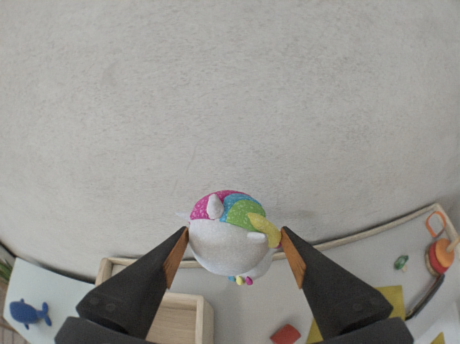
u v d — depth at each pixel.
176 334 0.247
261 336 0.250
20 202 0.239
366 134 0.209
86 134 0.176
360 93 0.173
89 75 0.136
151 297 0.069
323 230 0.353
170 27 0.124
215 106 0.177
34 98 0.129
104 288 0.060
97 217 0.273
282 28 0.132
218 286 0.332
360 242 0.370
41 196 0.232
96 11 0.097
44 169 0.197
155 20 0.118
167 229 0.301
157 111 0.174
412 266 0.283
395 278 0.278
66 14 0.086
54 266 0.501
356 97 0.176
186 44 0.137
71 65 0.123
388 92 0.170
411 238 0.341
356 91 0.171
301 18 0.125
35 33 0.082
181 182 0.236
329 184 0.263
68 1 0.077
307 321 0.261
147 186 0.235
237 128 0.195
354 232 0.389
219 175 0.233
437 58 0.124
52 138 0.169
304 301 0.293
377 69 0.152
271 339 0.228
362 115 0.191
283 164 0.231
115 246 0.340
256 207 0.135
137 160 0.208
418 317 0.180
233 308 0.296
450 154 0.257
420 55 0.129
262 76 0.161
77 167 0.203
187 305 0.250
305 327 0.252
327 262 0.087
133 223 0.286
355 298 0.054
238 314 0.287
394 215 0.380
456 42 0.090
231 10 0.120
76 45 0.112
